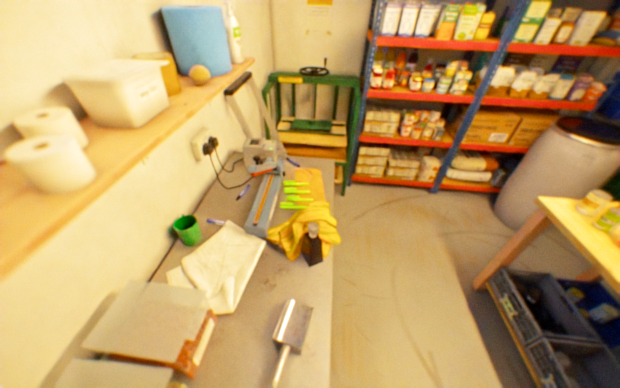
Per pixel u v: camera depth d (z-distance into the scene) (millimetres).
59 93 516
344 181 2422
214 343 682
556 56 1996
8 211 335
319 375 632
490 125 2144
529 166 1985
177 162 954
